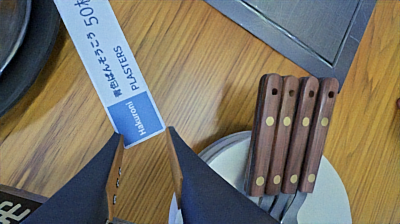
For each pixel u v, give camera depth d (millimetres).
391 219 223
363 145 219
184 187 60
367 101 224
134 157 163
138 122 94
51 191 149
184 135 174
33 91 149
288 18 200
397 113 233
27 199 140
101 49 92
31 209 135
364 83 224
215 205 51
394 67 236
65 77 155
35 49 130
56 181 150
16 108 146
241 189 146
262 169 129
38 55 128
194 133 176
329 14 212
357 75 222
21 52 133
